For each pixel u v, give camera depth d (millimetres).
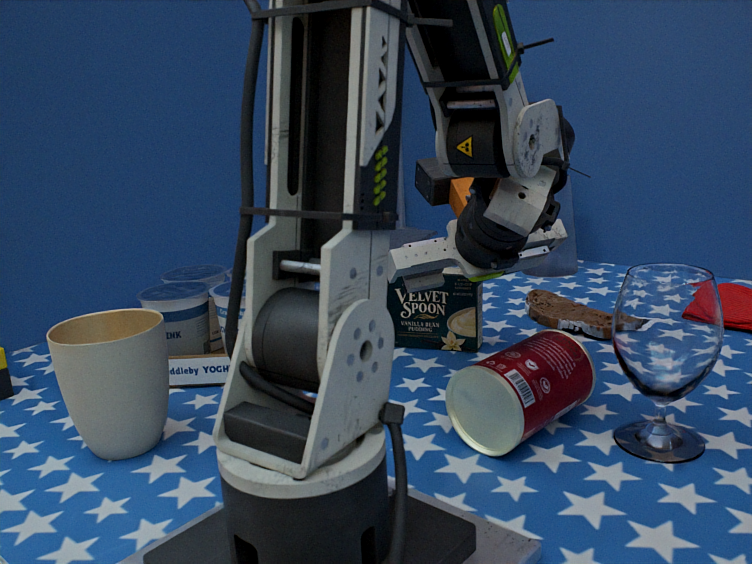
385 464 374
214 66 988
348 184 346
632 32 970
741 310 785
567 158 559
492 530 421
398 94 363
